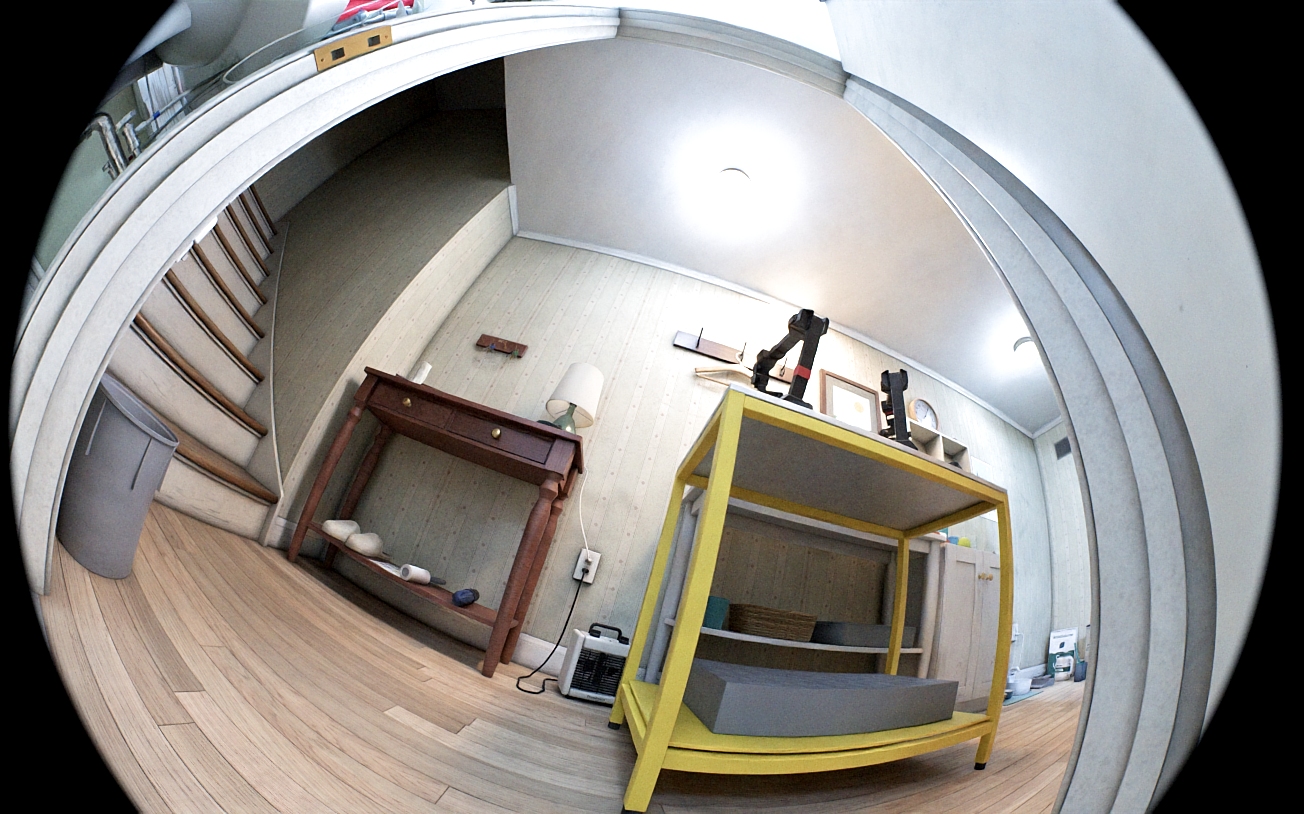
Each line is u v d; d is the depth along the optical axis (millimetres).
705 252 1927
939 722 457
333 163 1722
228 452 715
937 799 280
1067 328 174
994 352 1698
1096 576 108
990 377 1878
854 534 1131
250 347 1004
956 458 1742
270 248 1274
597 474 1445
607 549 1319
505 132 2161
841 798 383
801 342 1956
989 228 281
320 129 244
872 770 495
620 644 980
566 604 1205
